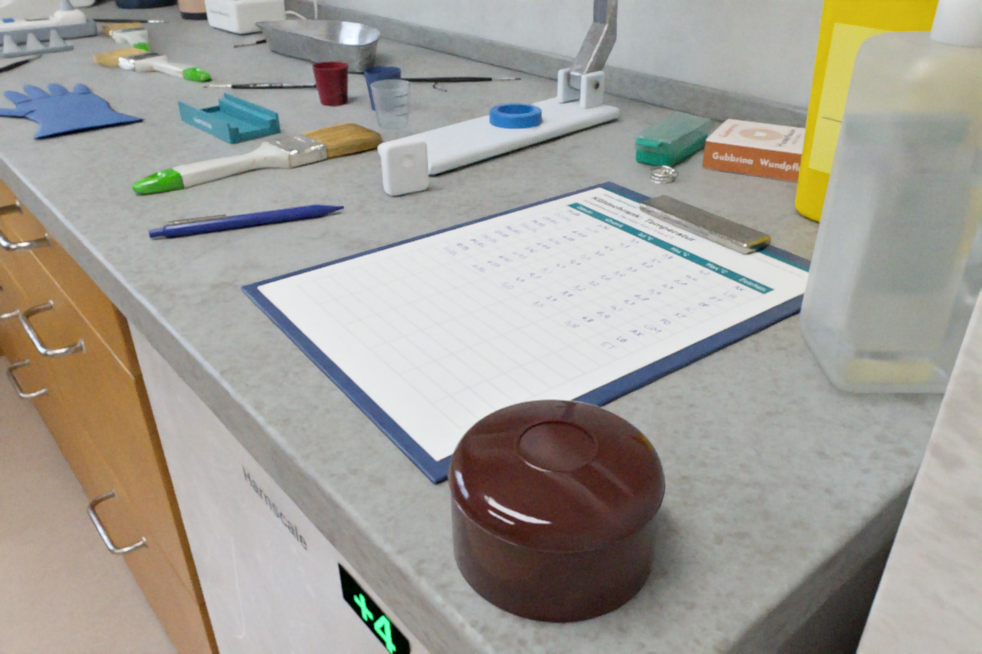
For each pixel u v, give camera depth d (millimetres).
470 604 289
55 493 1671
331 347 437
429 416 381
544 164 710
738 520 324
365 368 418
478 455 291
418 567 305
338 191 657
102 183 681
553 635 277
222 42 1223
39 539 1557
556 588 272
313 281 507
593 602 278
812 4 733
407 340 442
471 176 685
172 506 824
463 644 283
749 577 298
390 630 416
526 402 321
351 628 471
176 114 869
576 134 788
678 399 398
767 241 540
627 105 879
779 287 492
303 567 508
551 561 266
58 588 1450
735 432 374
